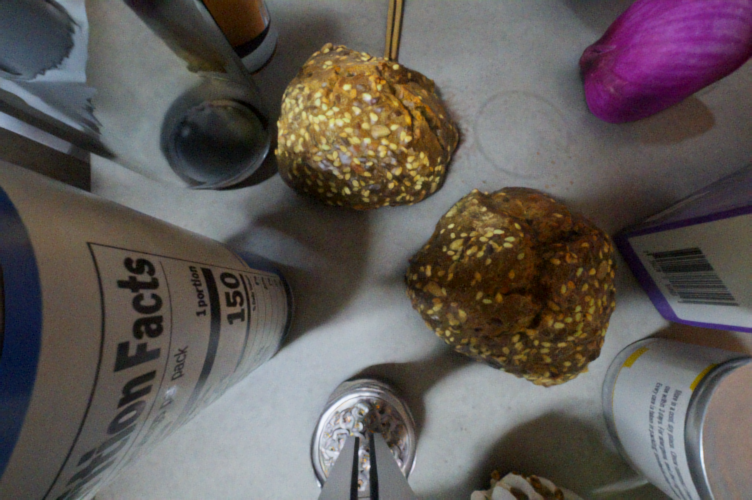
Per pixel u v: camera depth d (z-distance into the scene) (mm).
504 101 149
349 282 124
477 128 144
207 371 57
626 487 112
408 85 111
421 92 113
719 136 150
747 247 87
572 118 148
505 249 94
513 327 89
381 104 96
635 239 121
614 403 112
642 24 110
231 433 109
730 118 153
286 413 112
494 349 93
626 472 113
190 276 54
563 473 112
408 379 116
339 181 106
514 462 112
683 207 117
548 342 87
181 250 56
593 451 114
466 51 154
